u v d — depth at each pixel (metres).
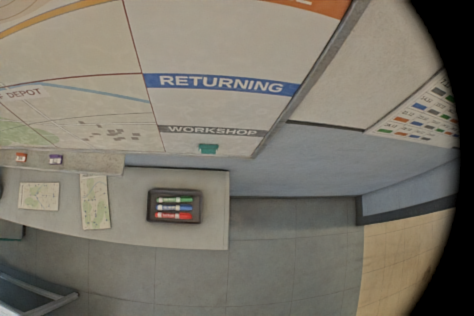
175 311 1.418
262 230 1.598
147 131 0.568
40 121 0.514
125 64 0.327
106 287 1.458
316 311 1.385
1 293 1.350
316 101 0.421
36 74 0.330
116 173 0.699
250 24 0.244
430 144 0.512
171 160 0.850
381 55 0.257
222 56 0.306
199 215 0.865
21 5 0.185
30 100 0.412
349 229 1.581
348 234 1.569
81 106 0.449
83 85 0.376
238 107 0.440
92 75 0.349
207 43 0.283
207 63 0.323
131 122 0.521
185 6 0.224
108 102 0.436
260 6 0.215
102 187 0.892
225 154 0.707
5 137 0.624
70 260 1.506
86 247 1.544
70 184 0.899
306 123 0.514
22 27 0.222
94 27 0.249
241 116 0.474
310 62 0.293
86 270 1.490
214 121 0.503
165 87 0.387
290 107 0.411
